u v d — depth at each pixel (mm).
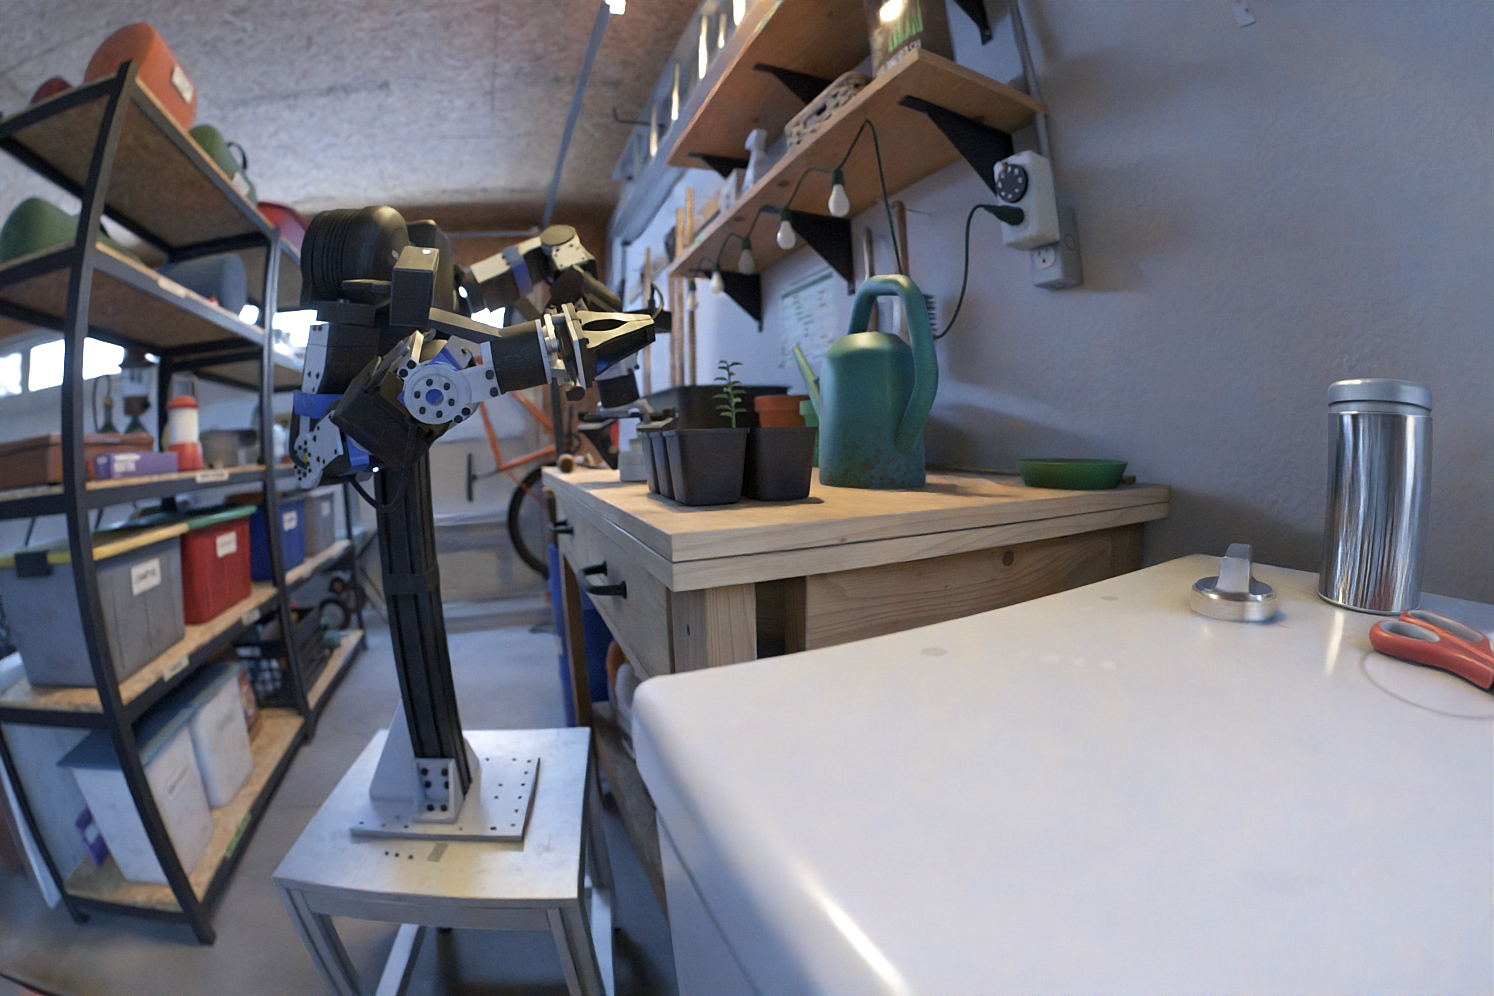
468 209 3167
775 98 1186
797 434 511
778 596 552
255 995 619
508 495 3701
